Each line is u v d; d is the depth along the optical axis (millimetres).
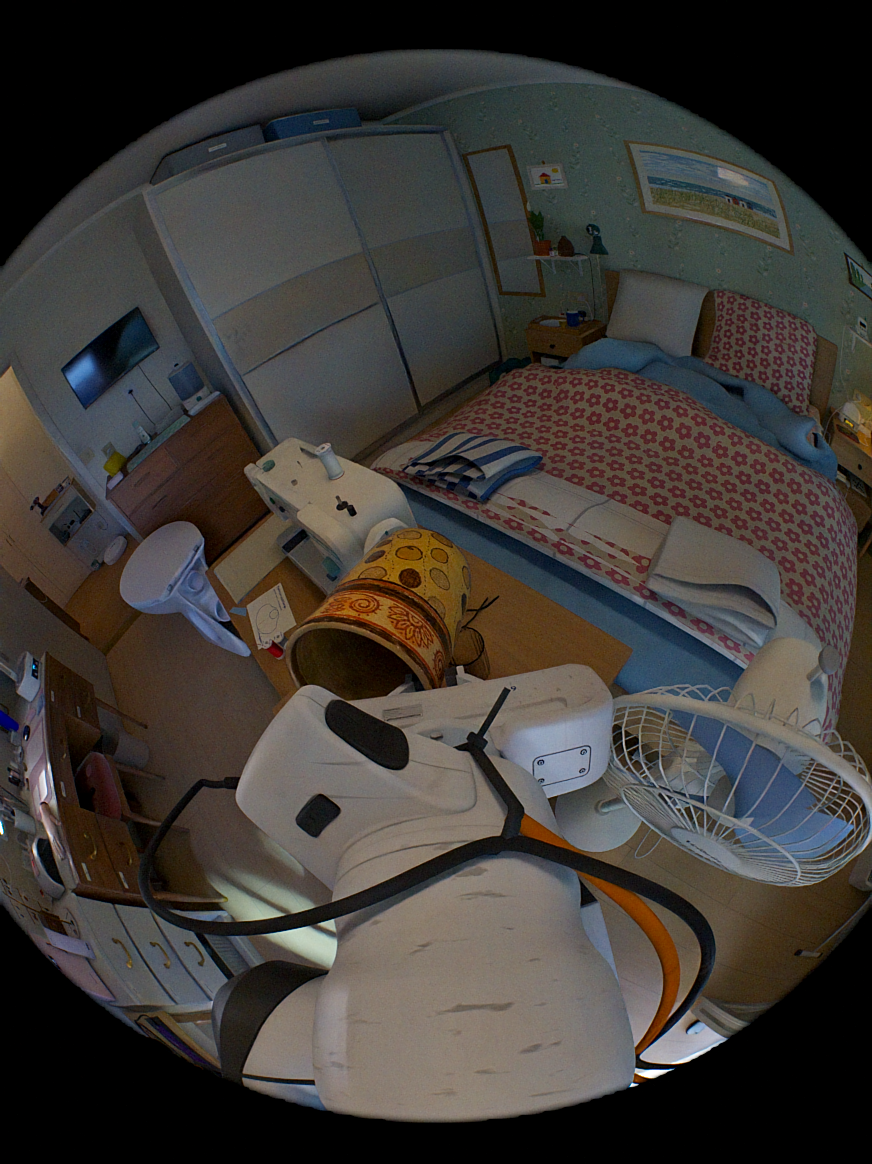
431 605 297
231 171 741
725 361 1258
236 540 2336
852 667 900
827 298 622
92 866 537
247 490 2003
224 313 1283
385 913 75
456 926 67
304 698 117
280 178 938
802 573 681
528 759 173
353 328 1799
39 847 458
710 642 650
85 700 1161
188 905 991
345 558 506
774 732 123
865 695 801
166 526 1624
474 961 54
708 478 952
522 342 2523
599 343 1435
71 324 966
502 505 967
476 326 2408
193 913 788
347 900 72
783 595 667
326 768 109
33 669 921
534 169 1200
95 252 759
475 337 2461
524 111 743
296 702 114
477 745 133
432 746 131
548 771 175
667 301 1329
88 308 995
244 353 1479
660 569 679
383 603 271
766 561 633
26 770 684
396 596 282
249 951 827
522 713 200
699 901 701
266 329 1482
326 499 535
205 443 1683
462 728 176
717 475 946
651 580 686
